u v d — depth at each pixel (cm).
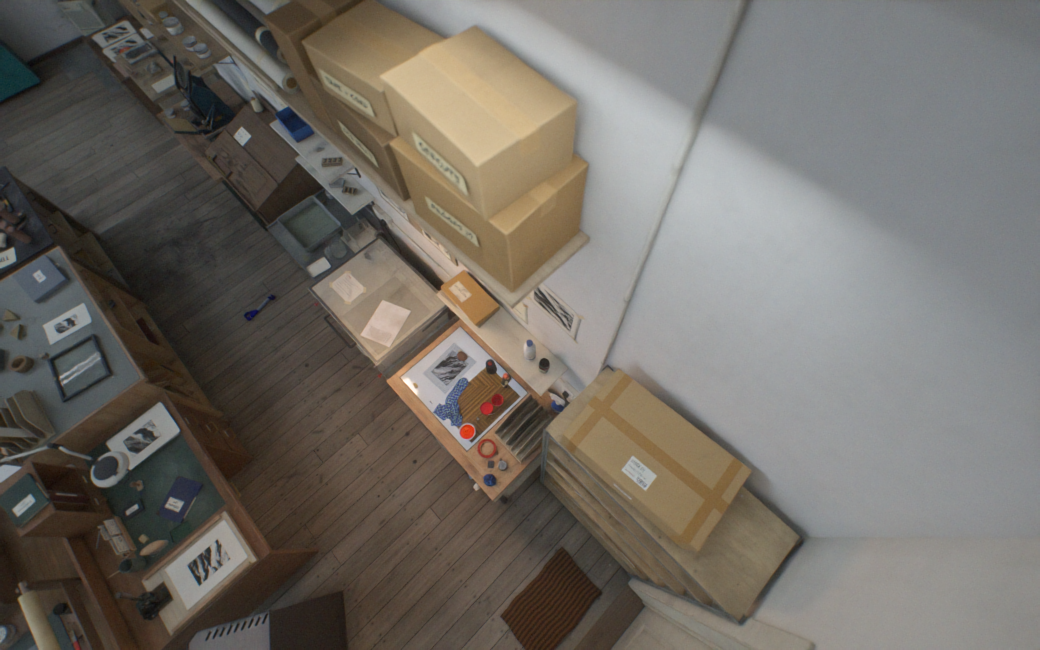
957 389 78.3
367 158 141.8
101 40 484.6
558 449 200.2
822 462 122.8
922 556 107.5
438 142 95.4
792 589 142.6
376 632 308.3
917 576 104.0
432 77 97.8
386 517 338.4
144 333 389.9
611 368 183.6
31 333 308.7
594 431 158.2
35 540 267.3
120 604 253.2
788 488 146.7
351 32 117.6
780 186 77.5
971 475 88.4
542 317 213.2
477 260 127.6
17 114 532.0
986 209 58.2
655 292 127.9
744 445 149.4
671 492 149.3
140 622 249.3
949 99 53.7
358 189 304.0
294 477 352.1
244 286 425.5
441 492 344.6
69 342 305.0
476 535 331.6
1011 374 69.8
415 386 283.0
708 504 147.4
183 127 384.7
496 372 288.0
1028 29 45.7
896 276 72.9
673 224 103.6
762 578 152.3
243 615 306.0
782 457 136.6
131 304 404.2
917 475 99.4
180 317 413.6
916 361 80.6
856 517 128.5
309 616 268.6
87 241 436.6
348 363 390.4
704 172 87.4
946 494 96.7
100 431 298.6
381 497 344.3
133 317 401.1
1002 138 52.5
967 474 89.0
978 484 88.6
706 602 174.8
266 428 369.1
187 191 475.8
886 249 71.2
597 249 135.6
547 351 239.0
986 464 84.1
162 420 294.6
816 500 138.7
